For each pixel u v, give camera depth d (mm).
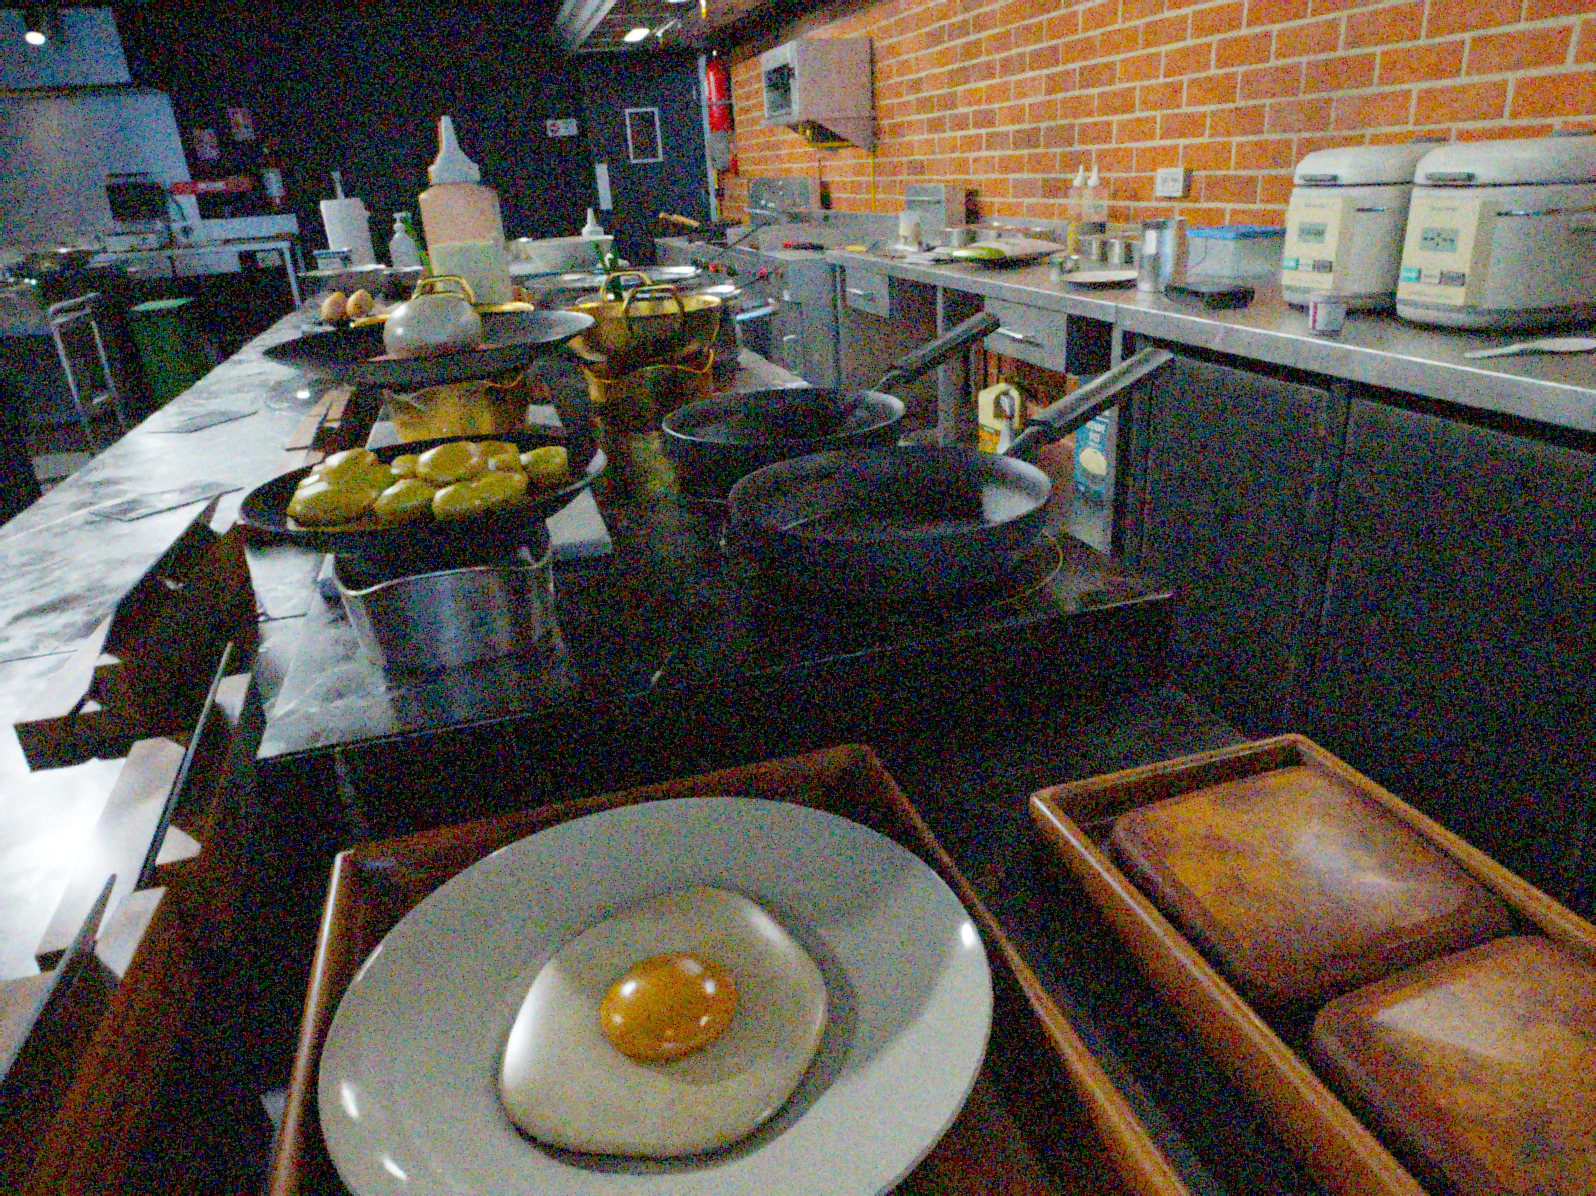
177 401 1519
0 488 3714
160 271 7809
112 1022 315
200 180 7955
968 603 537
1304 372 2340
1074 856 389
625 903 386
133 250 8180
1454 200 1616
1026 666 524
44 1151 270
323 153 8443
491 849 425
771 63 5167
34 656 679
